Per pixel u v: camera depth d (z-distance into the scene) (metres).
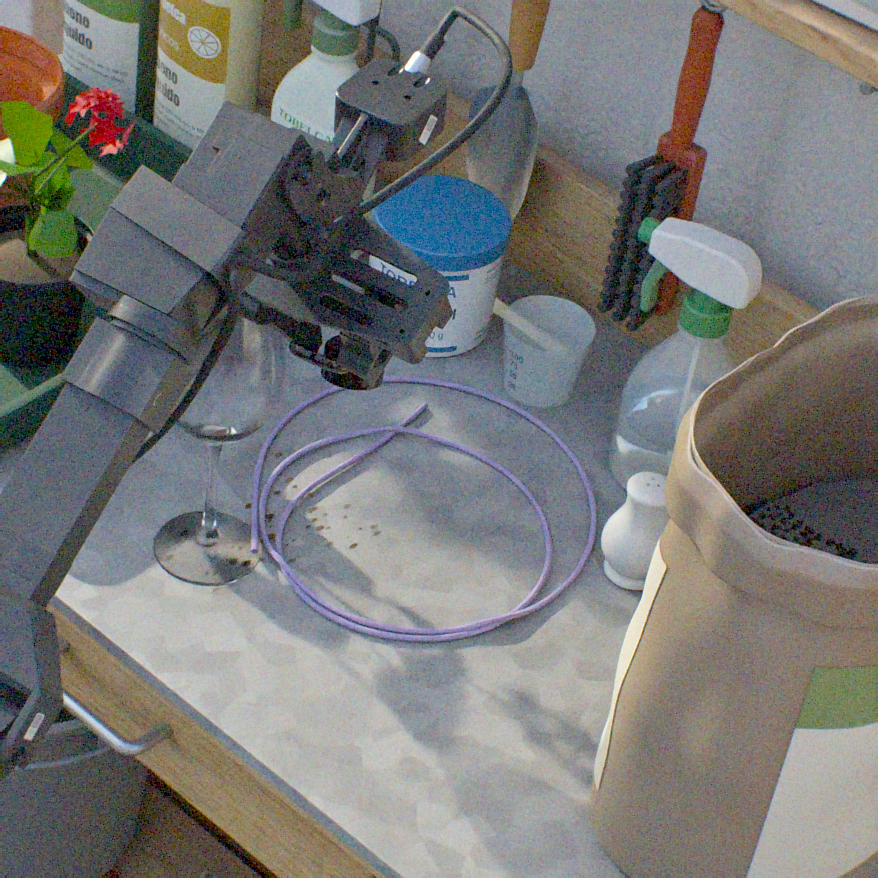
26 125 1.585
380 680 1.496
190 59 1.805
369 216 1.806
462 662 1.516
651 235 1.573
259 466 1.627
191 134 1.844
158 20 1.871
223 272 1.105
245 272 1.129
